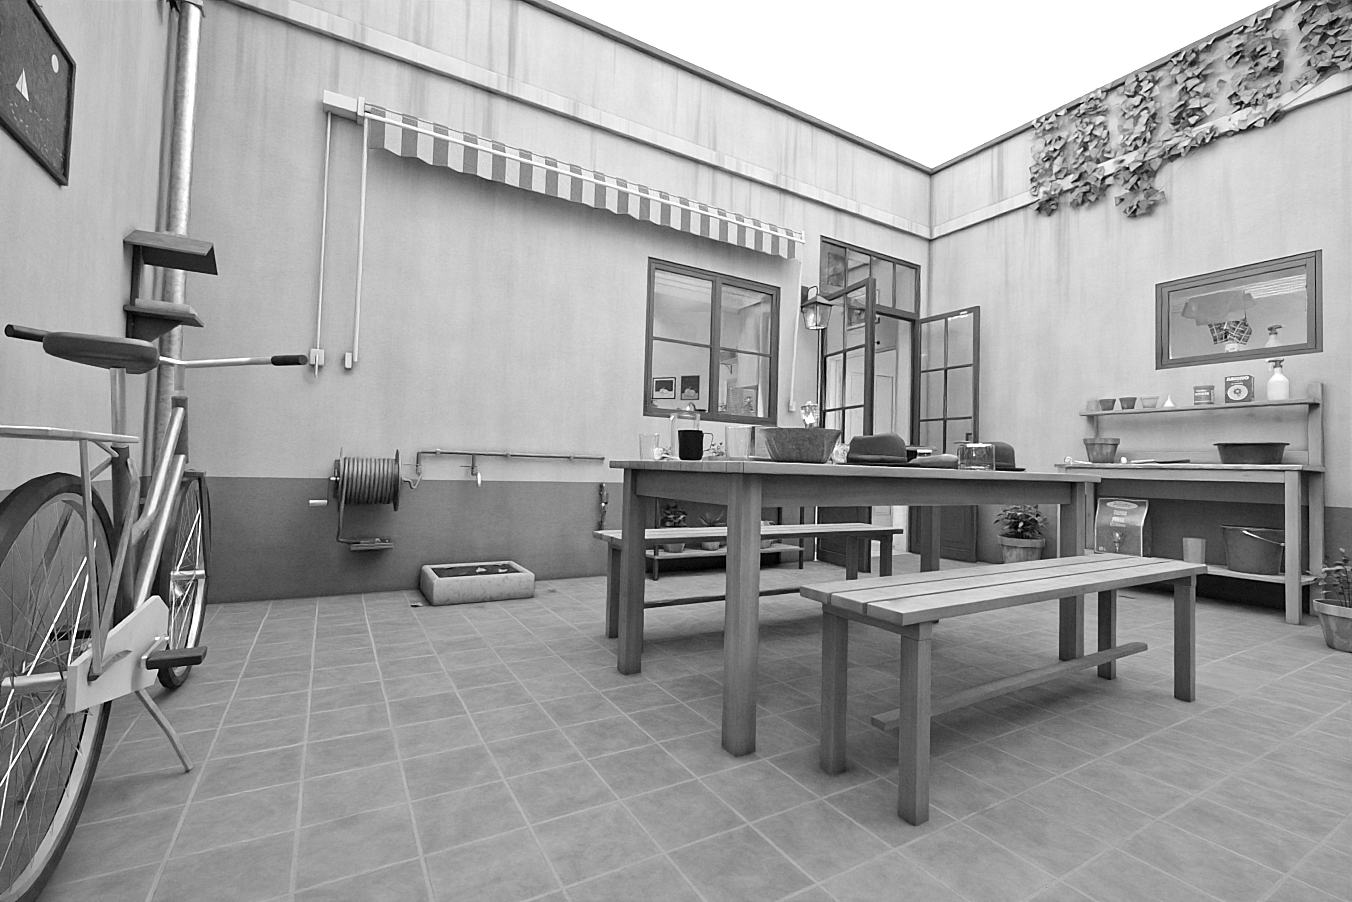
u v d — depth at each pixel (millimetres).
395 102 3319
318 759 1424
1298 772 1503
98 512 1108
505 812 1231
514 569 3353
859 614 1370
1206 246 3860
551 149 3776
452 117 3473
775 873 1069
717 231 4238
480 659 2182
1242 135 3728
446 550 3421
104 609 1045
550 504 3738
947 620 2979
